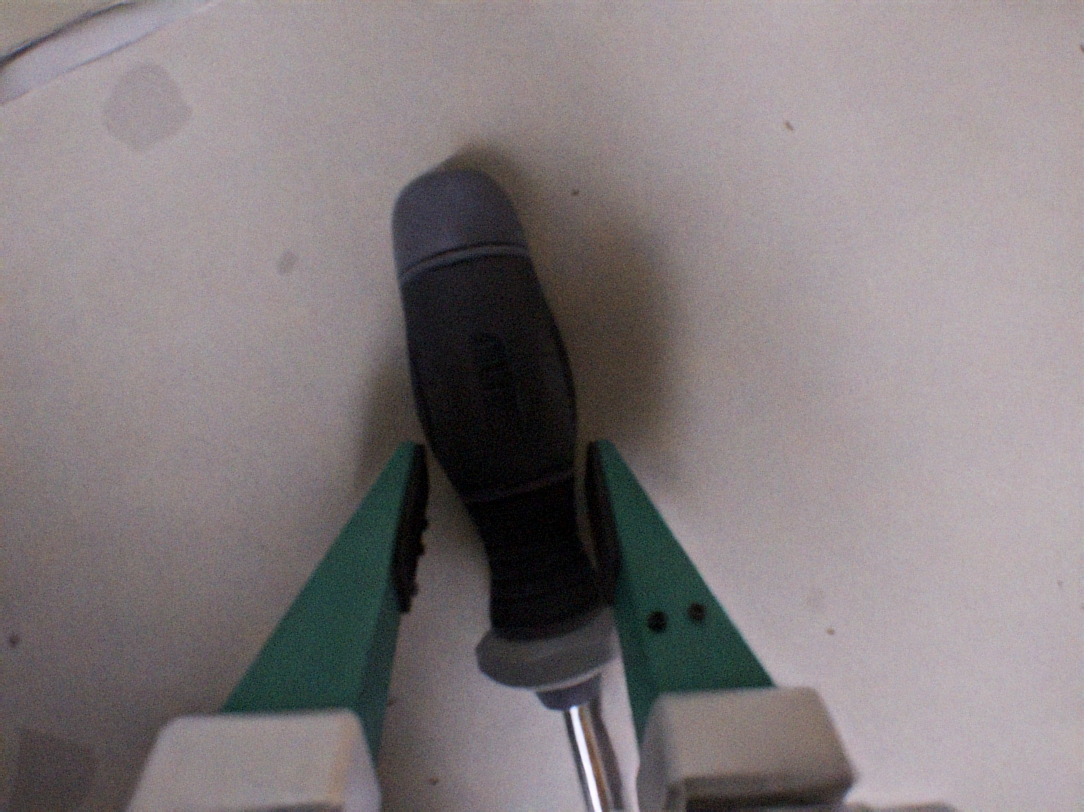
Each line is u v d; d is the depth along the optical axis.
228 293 0.130
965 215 0.154
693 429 0.140
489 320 0.106
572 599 0.108
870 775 0.139
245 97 0.134
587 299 0.140
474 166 0.139
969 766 0.142
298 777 0.064
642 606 0.088
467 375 0.105
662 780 0.069
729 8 0.150
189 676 0.123
